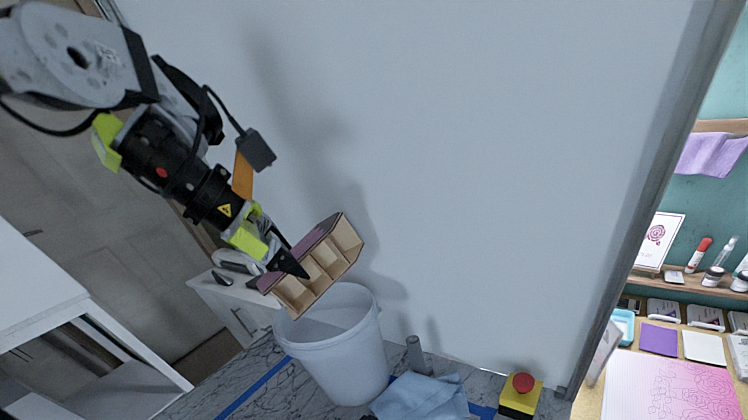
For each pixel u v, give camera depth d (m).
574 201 0.336
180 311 2.139
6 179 1.381
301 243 0.435
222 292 1.283
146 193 1.823
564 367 0.521
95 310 1.220
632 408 0.698
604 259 0.365
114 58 0.243
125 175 1.725
